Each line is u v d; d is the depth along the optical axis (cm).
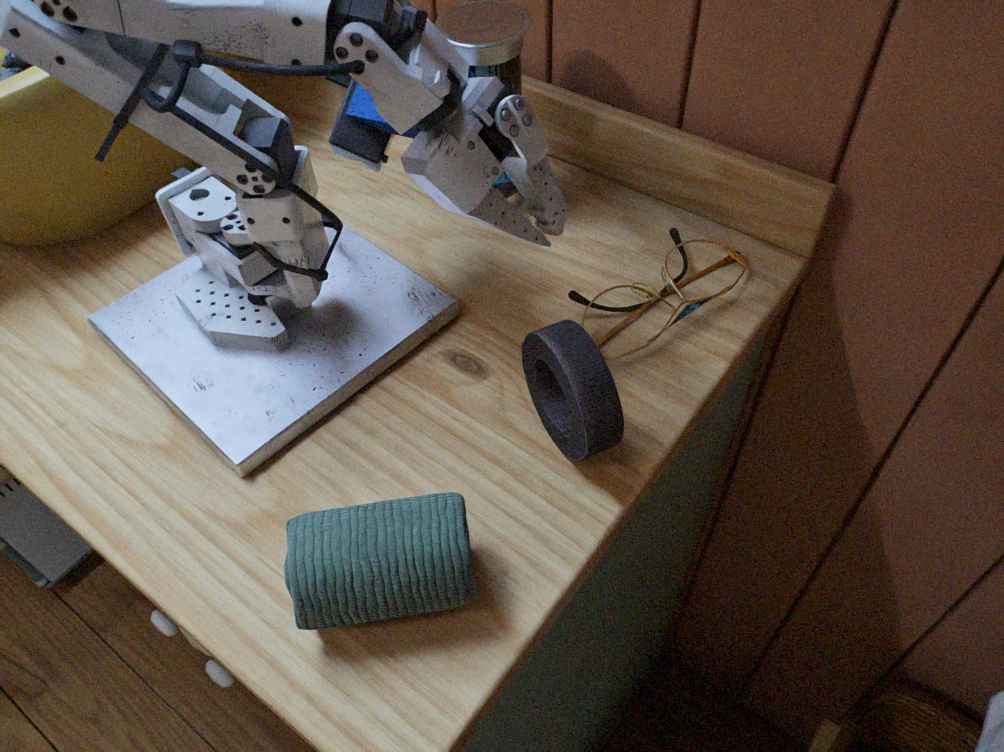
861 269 58.4
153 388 50.9
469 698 38.3
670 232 56.5
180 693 126.4
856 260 58.2
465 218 61.6
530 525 44.2
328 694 38.7
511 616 40.9
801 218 55.0
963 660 81.1
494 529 44.1
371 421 49.3
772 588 94.7
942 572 74.3
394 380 51.4
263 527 44.8
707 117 58.0
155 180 63.6
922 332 58.7
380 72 37.4
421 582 37.5
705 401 49.5
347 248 57.7
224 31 36.4
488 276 57.3
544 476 46.2
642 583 73.6
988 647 77.4
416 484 46.2
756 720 120.2
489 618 40.8
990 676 80.1
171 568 43.4
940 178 50.5
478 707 38.1
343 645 40.2
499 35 50.9
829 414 70.1
